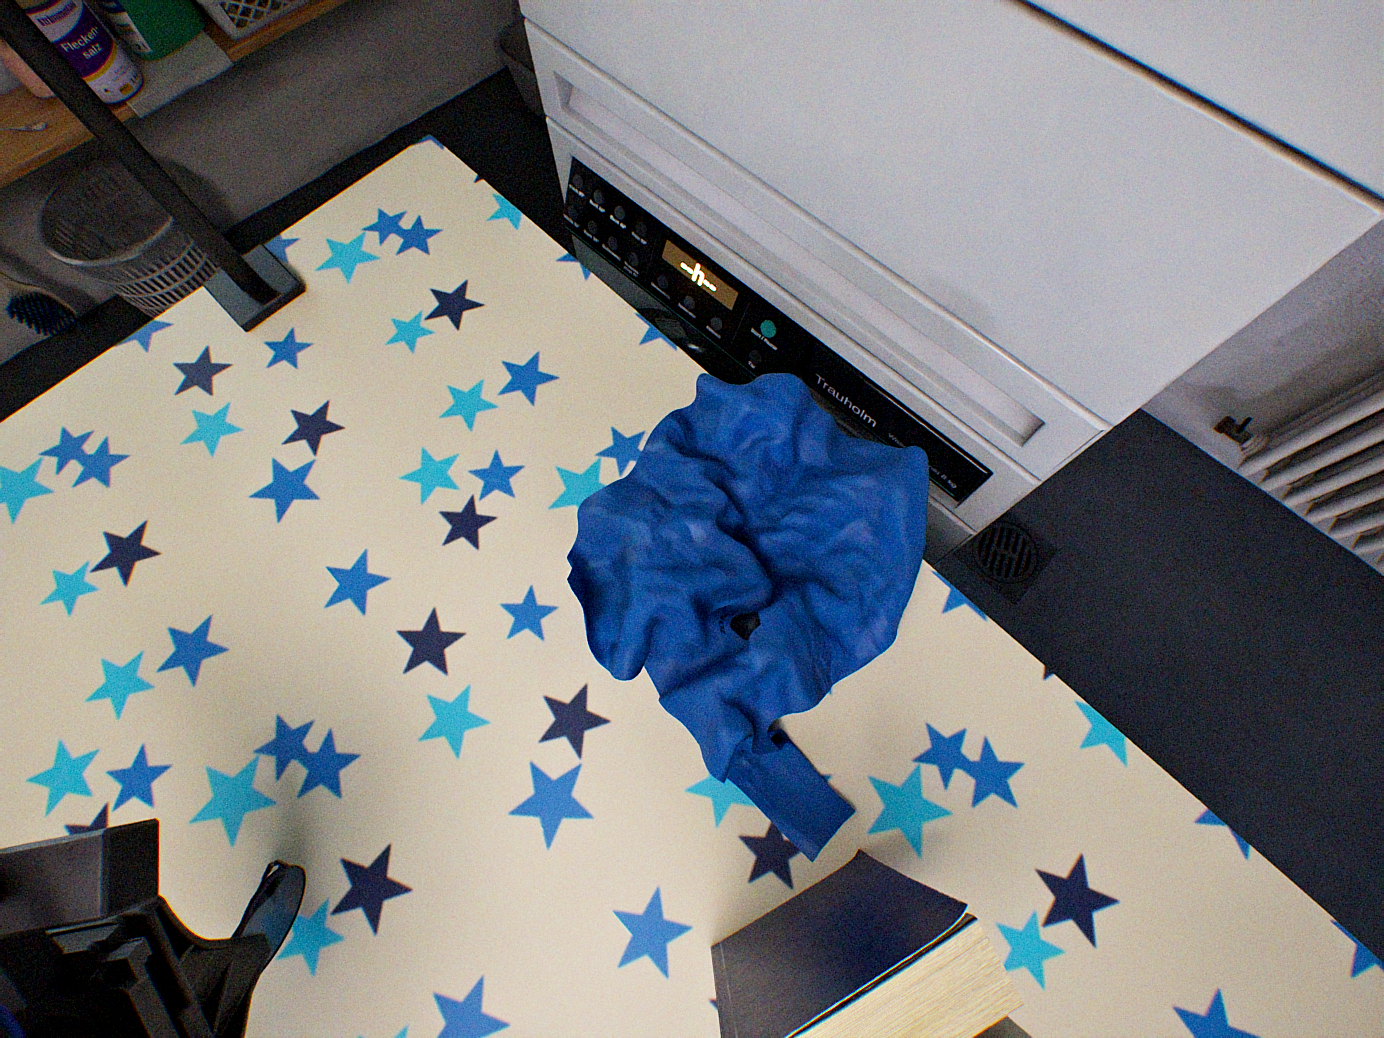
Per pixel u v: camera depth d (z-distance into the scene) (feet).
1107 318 1.315
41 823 1.452
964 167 1.303
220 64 4.233
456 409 1.768
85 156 4.692
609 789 1.459
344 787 1.467
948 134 1.278
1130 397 1.407
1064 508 4.756
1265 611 4.496
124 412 1.781
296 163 5.681
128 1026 0.890
